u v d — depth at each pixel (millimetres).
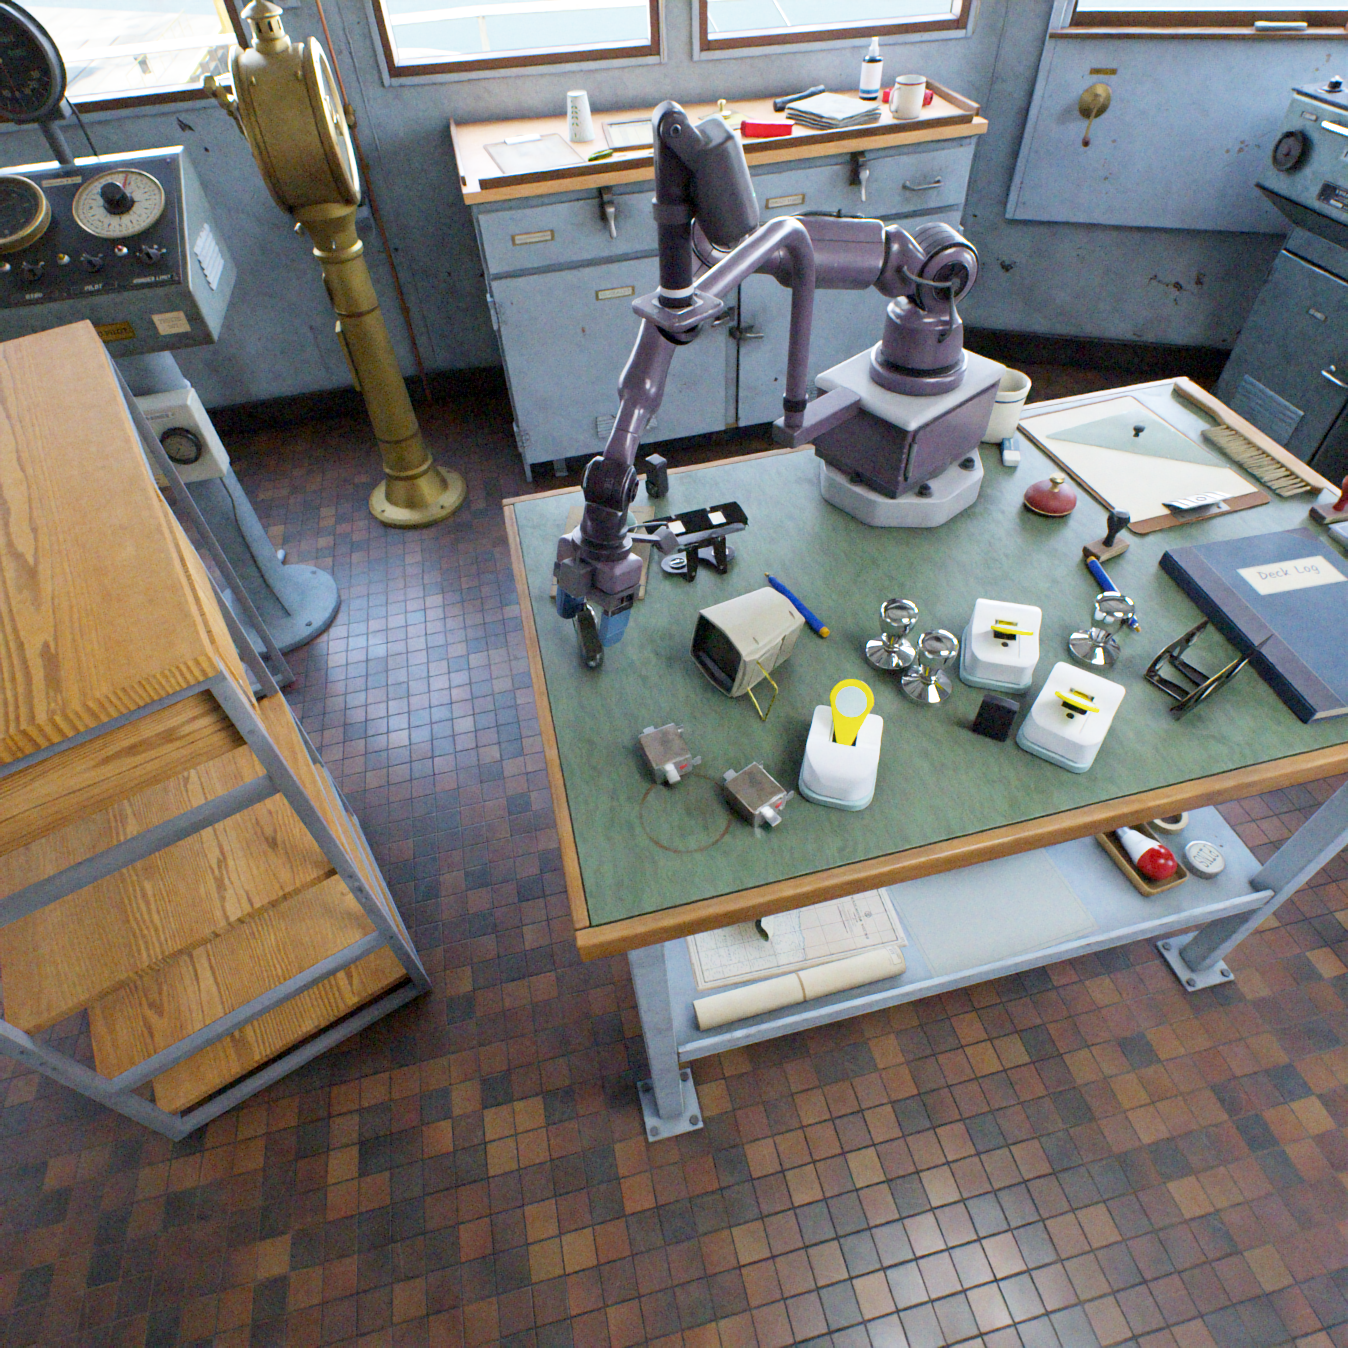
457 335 3044
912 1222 1343
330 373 3051
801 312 945
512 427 3046
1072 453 1278
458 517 2691
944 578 1109
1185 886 1396
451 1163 1434
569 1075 1521
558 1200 1389
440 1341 1271
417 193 2690
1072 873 1422
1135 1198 1350
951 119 2273
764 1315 1273
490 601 2408
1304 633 979
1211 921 1502
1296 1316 1240
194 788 1416
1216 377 3004
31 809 947
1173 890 1392
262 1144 1470
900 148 2314
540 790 1951
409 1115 1489
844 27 2465
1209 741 909
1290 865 1304
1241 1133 1404
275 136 1853
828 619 1068
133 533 1062
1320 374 2306
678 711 977
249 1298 1320
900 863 830
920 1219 1346
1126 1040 1513
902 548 1154
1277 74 2341
